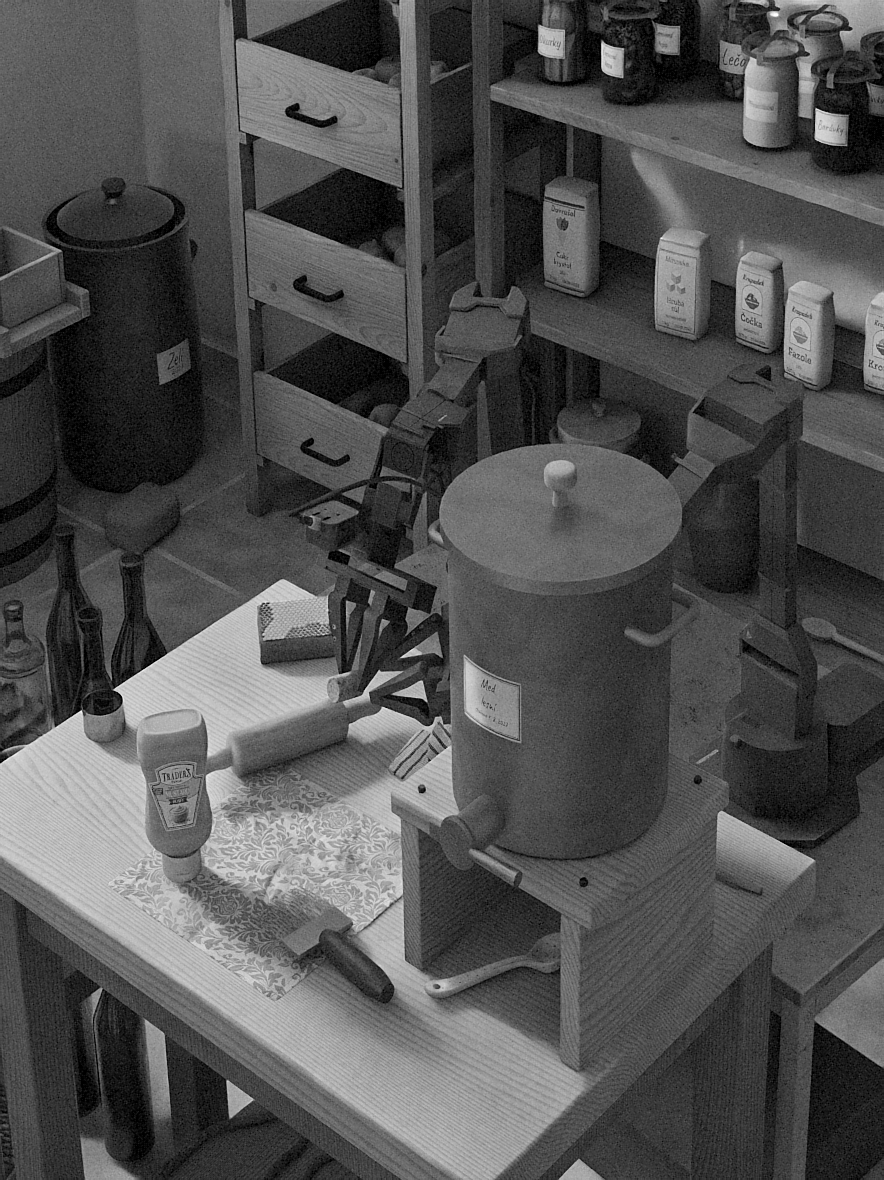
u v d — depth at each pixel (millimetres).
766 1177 2756
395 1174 2031
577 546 1966
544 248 4151
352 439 4359
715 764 2719
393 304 4165
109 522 4528
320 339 4642
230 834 2371
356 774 2452
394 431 2406
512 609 1957
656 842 2064
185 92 5080
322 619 2652
